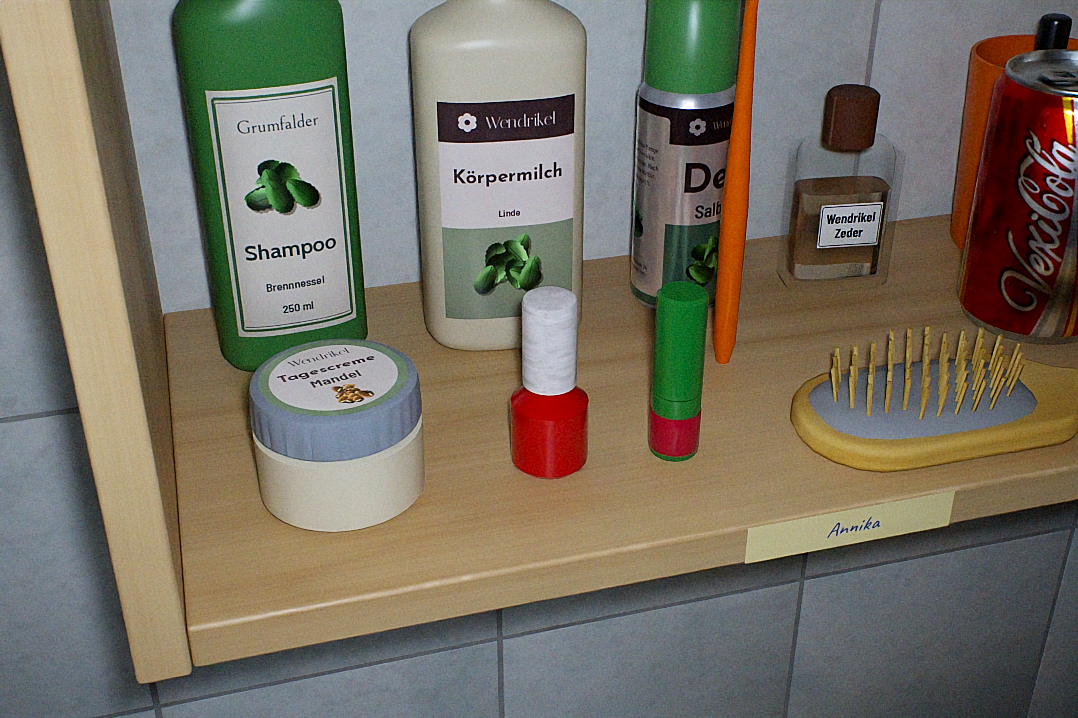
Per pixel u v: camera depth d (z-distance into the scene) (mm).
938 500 492
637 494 489
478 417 535
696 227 589
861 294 631
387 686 774
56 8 318
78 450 641
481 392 552
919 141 690
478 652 781
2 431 624
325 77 509
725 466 505
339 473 452
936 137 692
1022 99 545
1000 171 564
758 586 821
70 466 644
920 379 528
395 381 464
